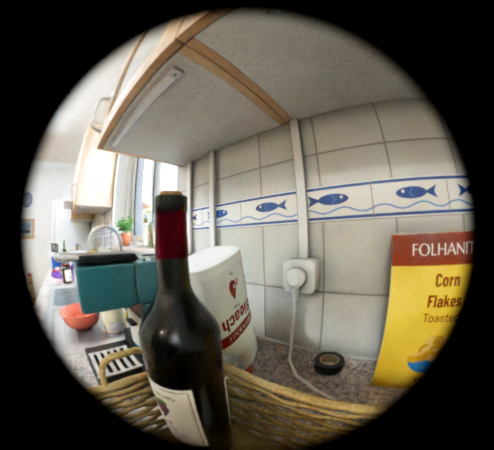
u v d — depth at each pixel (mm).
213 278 216
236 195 529
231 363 285
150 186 1122
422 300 195
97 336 397
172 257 139
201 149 561
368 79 235
